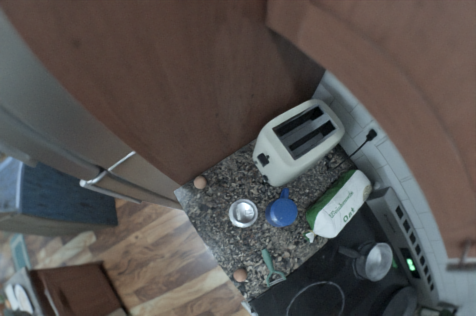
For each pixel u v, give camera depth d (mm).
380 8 92
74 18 85
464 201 79
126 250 1289
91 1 84
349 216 458
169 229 1382
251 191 601
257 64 319
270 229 556
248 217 536
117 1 102
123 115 226
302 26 182
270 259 506
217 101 348
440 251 311
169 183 607
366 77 151
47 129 163
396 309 384
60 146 210
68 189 870
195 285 1215
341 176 572
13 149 145
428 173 123
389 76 125
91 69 140
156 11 138
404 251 445
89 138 240
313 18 160
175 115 305
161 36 168
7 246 989
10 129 106
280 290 478
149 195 582
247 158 642
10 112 101
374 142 493
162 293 1169
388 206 475
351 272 486
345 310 428
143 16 134
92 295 813
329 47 170
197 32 192
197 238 1364
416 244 407
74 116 189
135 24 136
